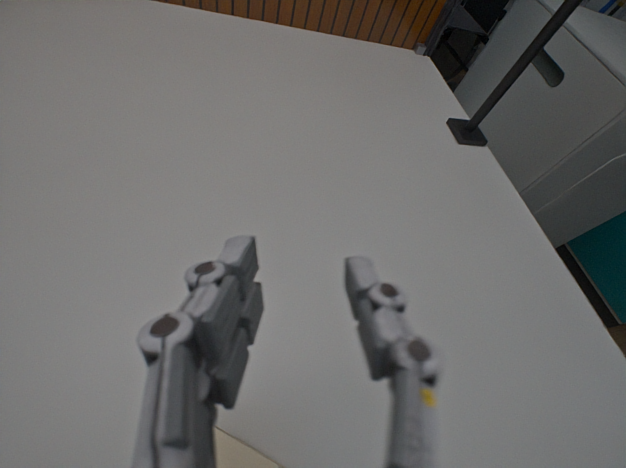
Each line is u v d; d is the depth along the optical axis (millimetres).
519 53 819
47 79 373
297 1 569
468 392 295
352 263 137
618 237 1277
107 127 357
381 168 441
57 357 229
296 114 459
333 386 267
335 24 615
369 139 471
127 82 405
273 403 248
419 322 322
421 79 624
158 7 521
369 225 377
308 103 482
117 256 280
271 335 277
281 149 410
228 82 459
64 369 226
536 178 740
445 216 421
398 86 584
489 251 406
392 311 110
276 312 289
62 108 355
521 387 312
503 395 302
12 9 425
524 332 349
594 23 758
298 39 584
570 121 671
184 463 60
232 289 105
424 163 474
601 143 633
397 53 662
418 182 445
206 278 106
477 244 407
